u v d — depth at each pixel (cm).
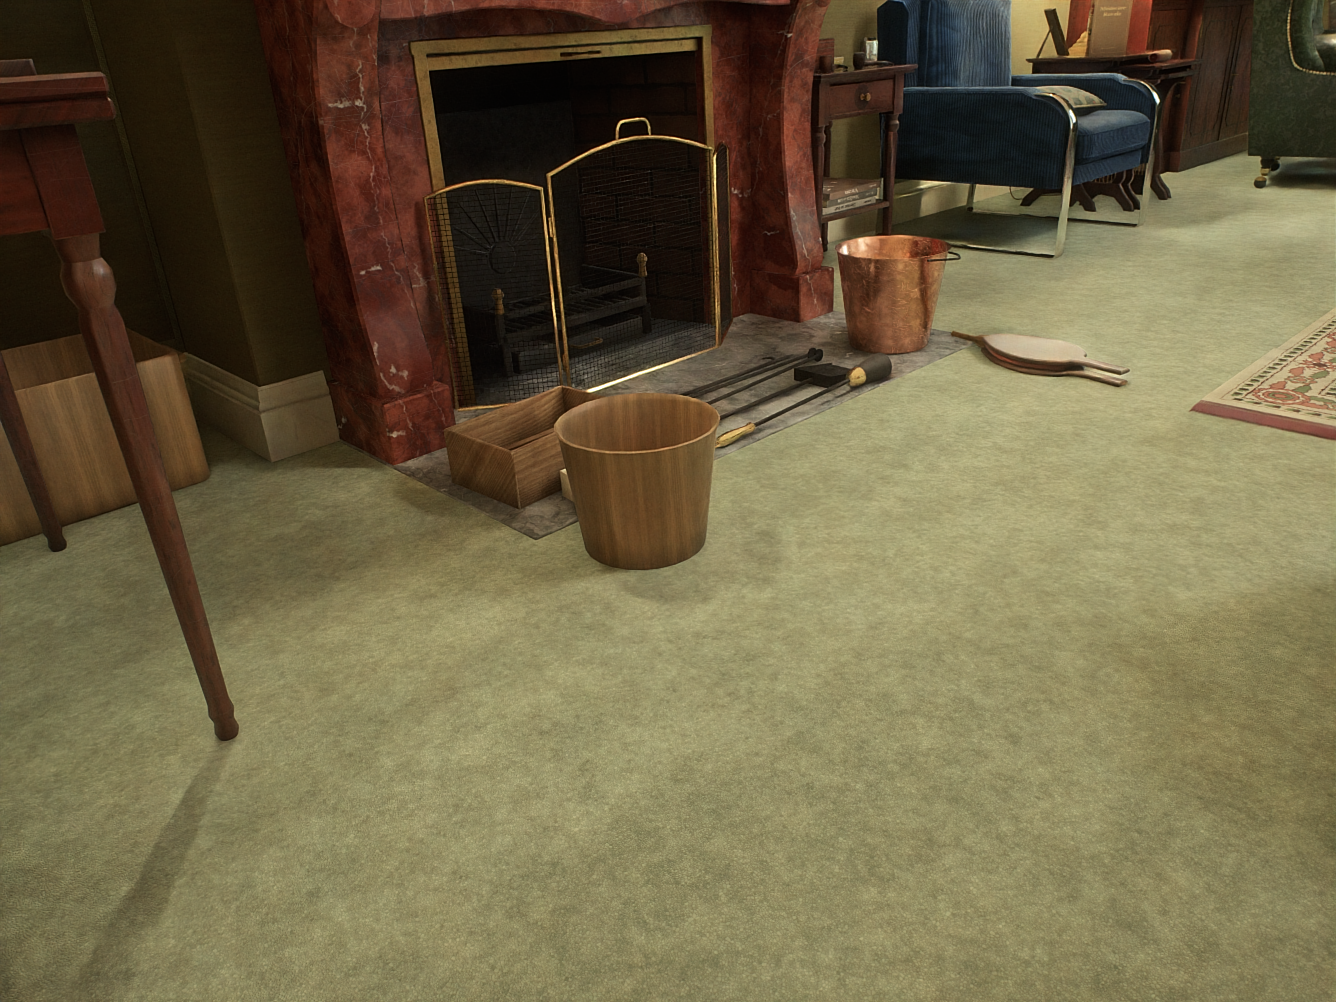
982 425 199.6
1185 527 156.4
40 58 190.4
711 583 148.4
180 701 128.4
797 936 90.2
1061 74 368.3
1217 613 134.0
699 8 241.6
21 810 111.1
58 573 162.7
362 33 170.9
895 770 109.4
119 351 99.1
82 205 93.1
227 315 197.1
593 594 147.4
